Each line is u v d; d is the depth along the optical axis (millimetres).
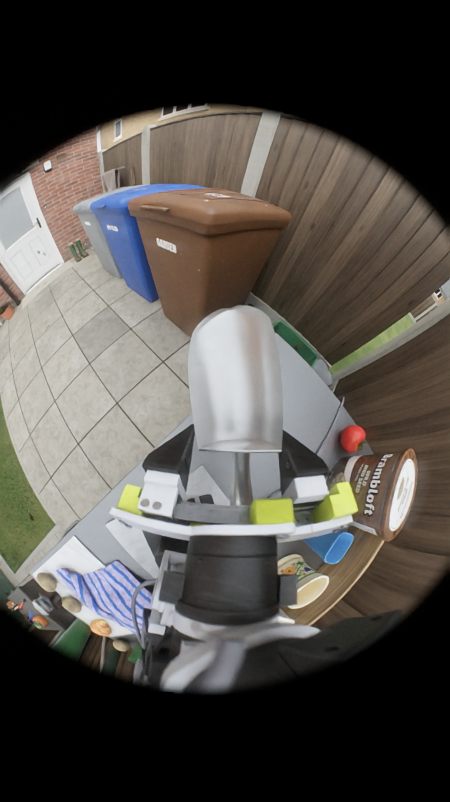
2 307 899
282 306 1203
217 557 56
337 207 299
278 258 884
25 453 866
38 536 654
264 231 509
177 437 134
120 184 692
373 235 283
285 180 319
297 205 446
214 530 68
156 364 1215
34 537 631
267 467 279
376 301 567
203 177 509
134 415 1104
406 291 347
